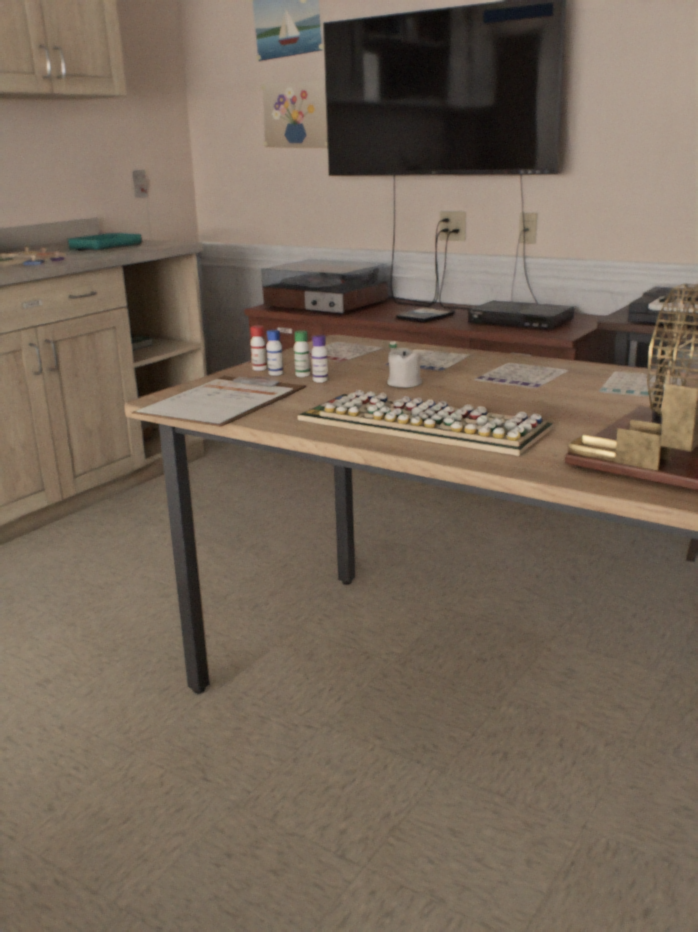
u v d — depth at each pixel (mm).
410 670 2205
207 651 2317
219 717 2048
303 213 3884
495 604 2503
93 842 1691
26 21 2996
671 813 1716
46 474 3002
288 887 1574
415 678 2172
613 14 2943
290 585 2648
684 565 2692
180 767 1888
